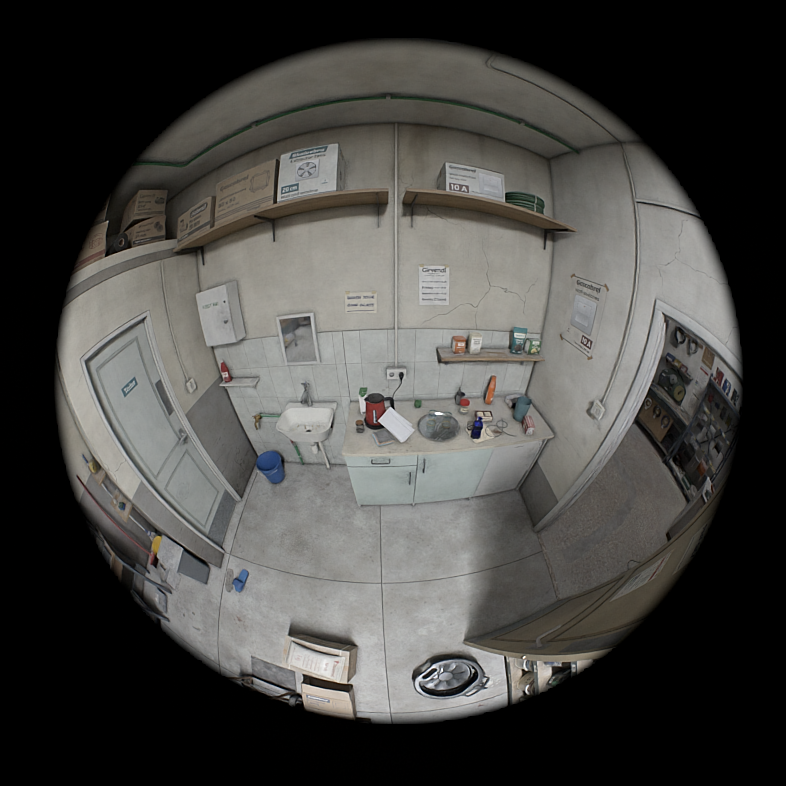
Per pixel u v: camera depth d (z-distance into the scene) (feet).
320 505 6.161
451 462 5.139
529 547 4.552
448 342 5.537
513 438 4.929
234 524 4.887
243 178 2.283
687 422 3.686
